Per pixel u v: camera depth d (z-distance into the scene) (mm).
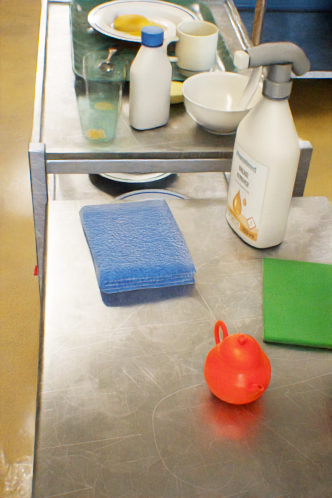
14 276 2222
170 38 1277
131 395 755
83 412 734
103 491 665
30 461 1705
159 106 1148
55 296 869
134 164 1104
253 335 836
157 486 672
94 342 812
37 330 2045
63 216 999
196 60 1292
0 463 1696
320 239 992
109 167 1102
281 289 890
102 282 866
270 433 727
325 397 769
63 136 1133
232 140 1155
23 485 1654
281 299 875
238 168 937
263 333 830
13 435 1760
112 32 1411
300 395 769
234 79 1207
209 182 1679
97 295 875
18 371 1921
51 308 852
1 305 2117
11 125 2961
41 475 674
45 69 1317
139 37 1400
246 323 851
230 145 1142
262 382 729
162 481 676
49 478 672
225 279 913
